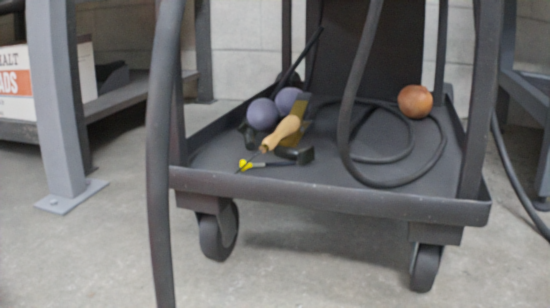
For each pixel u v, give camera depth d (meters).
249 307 0.562
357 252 0.689
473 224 0.451
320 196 0.495
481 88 0.416
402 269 0.639
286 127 0.662
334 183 0.570
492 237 0.712
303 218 0.801
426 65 1.439
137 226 0.765
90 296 0.564
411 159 0.653
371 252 0.688
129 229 0.753
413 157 0.661
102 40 1.789
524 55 1.311
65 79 0.782
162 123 0.304
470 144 0.440
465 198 0.462
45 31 0.719
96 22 1.767
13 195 0.866
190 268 0.646
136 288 0.591
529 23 1.265
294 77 1.157
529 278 0.582
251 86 1.662
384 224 0.775
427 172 0.603
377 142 0.730
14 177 0.965
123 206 0.839
